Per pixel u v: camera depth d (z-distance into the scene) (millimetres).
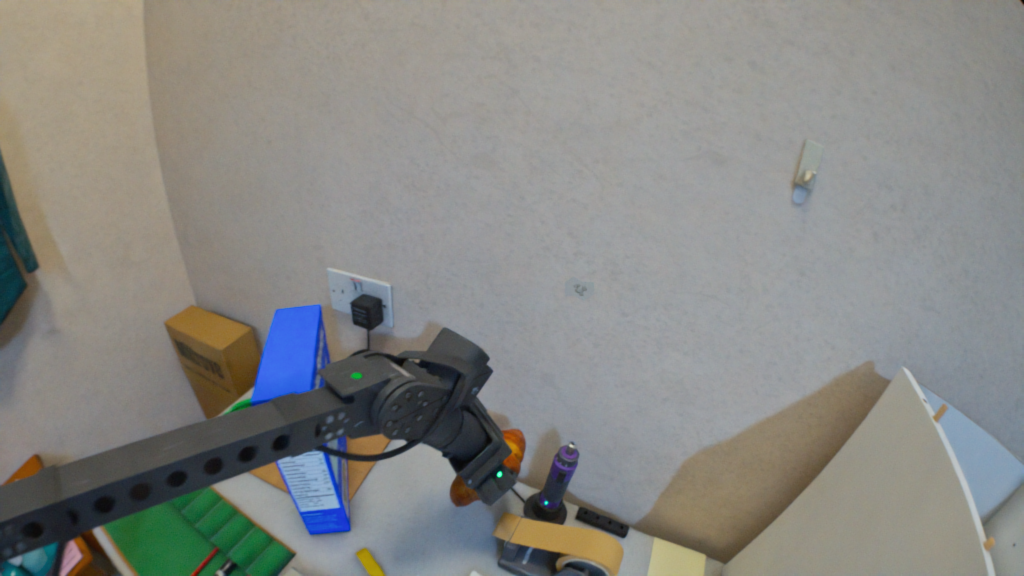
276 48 446
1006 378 178
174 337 926
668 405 525
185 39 484
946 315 227
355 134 499
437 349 407
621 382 544
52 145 466
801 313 355
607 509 712
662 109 315
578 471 691
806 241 309
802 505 412
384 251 609
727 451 512
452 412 429
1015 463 160
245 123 567
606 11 271
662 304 448
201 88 552
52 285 613
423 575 591
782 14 179
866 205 244
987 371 202
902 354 290
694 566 600
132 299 845
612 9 267
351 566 593
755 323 395
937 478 176
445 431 423
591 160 388
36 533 151
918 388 237
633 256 433
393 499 695
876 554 229
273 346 494
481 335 619
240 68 493
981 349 201
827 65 186
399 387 334
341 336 789
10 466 593
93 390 808
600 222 428
